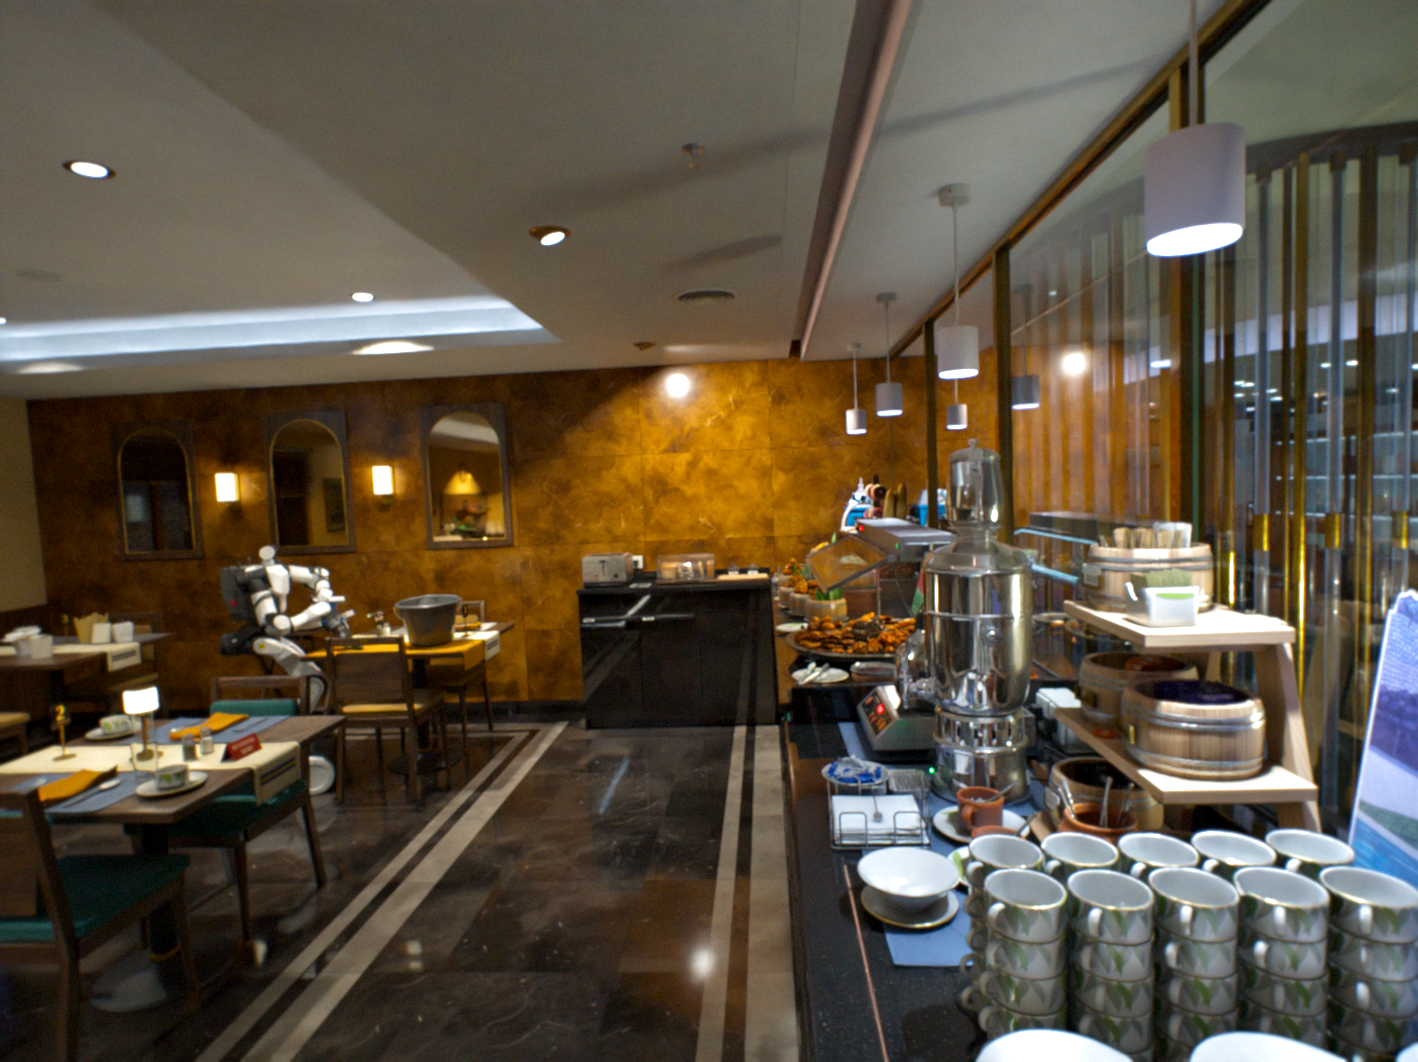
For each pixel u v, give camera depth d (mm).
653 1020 2321
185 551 5674
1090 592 1363
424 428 5501
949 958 1121
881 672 2472
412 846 3556
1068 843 1021
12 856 2031
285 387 5566
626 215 2424
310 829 3173
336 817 3921
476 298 4309
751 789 4051
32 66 1896
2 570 5476
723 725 5155
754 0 1375
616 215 2420
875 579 3687
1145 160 1039
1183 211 988
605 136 1878
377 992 2509
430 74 1569
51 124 2183
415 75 1570
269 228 3079
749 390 5358
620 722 5203
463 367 5130
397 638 4015
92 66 1908
